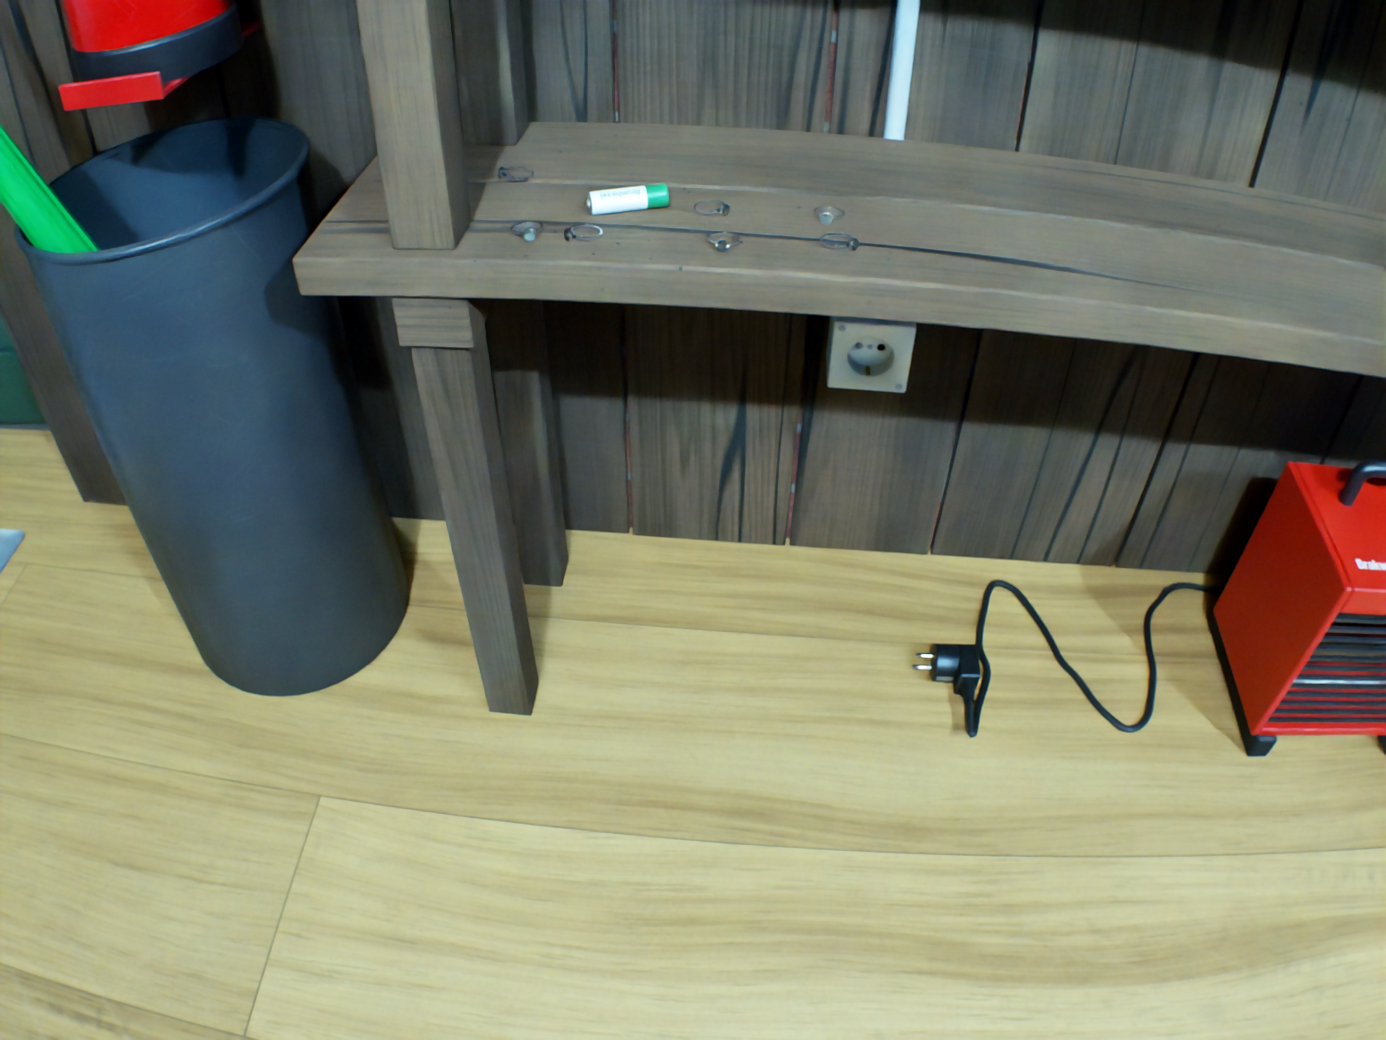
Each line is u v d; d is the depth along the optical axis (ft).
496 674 2.834
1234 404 2.890
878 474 3.235
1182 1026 2.226
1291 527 2.639
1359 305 1.874
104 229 2.431
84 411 3.269
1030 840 2.661
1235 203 2.201
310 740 2.874
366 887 2.536
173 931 2.387
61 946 2.309
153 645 3.112
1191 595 3.334
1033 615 3.247
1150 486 3.155
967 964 2.398
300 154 2.201
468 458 2.274
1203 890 2.513
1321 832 2.617
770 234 1.952
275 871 2.550
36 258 1.920
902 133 2.376
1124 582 3.380
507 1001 2.323
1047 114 2.352
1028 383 2.935
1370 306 1.876
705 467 3.278
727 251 1.897
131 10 1.843
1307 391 2.819
